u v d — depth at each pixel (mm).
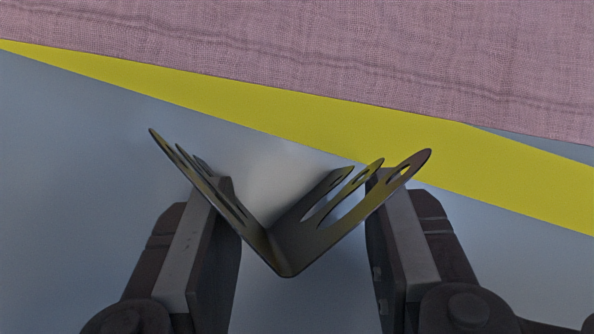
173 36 132
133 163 131
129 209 130
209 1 134
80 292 128
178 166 58
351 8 139
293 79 136
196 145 133
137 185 131
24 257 126
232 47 134
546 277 145
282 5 137
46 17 128
